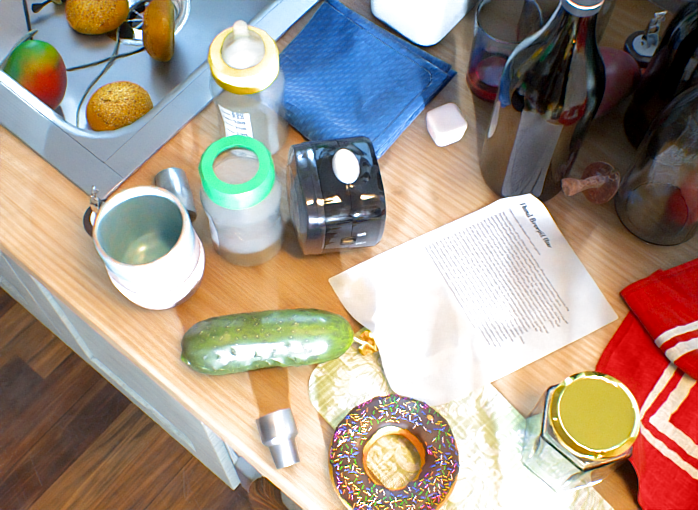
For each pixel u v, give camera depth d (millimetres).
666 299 832
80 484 1664
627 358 822
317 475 778
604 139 919
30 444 1693
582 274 856
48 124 916
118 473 1673
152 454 1688
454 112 899
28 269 869
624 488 776
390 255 863
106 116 1080
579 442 691
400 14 937
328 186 786
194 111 924
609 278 856
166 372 815
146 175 897
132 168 896
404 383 809
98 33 1158
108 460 1682
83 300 842
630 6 989
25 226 873
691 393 803
